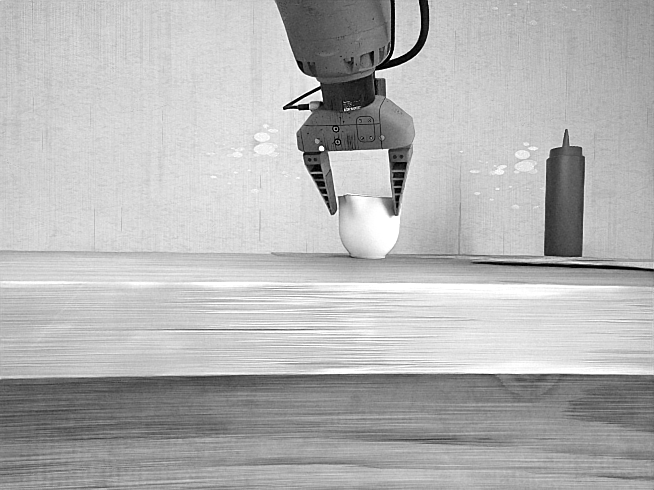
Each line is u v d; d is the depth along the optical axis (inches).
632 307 6.96
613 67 36.97
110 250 33.99
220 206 34.60
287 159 34.99
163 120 34.29
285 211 34.97
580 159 28.51
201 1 34.52
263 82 34.86
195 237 34.45
